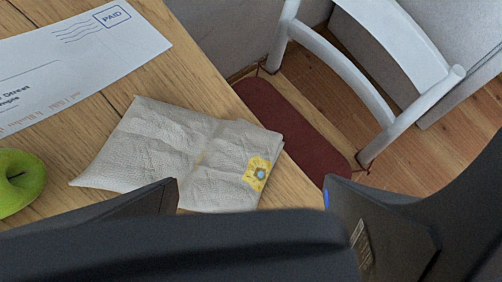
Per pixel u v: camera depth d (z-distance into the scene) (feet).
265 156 1.465
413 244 0.230
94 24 1.406
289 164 1.579
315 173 2.398
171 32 1.557
